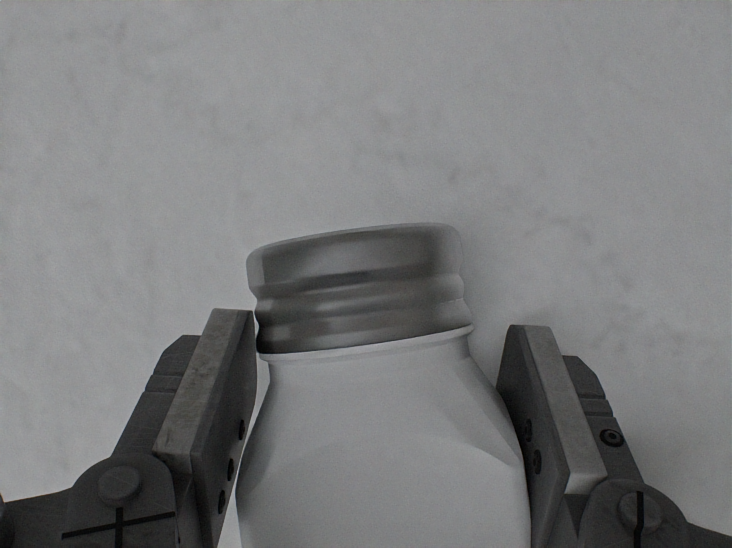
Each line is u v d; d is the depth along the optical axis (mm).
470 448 92
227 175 136
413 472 92
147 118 135
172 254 137
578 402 93
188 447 82
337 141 135
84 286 139
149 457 79
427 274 101
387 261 97
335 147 135
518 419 103
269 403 104
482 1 132
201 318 138
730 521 138
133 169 136
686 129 132
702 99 132
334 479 93
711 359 135
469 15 132
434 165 134
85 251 138
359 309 96
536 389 95
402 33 133
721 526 138
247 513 94
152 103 135
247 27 133
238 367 103
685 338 135
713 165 133
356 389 96
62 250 138
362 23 133
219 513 93
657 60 131
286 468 93
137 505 72
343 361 97
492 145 134
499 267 135
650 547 71
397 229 98
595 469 82
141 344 139
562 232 135
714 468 137
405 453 92
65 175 137
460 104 133
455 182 134
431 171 134
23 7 135
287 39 133
